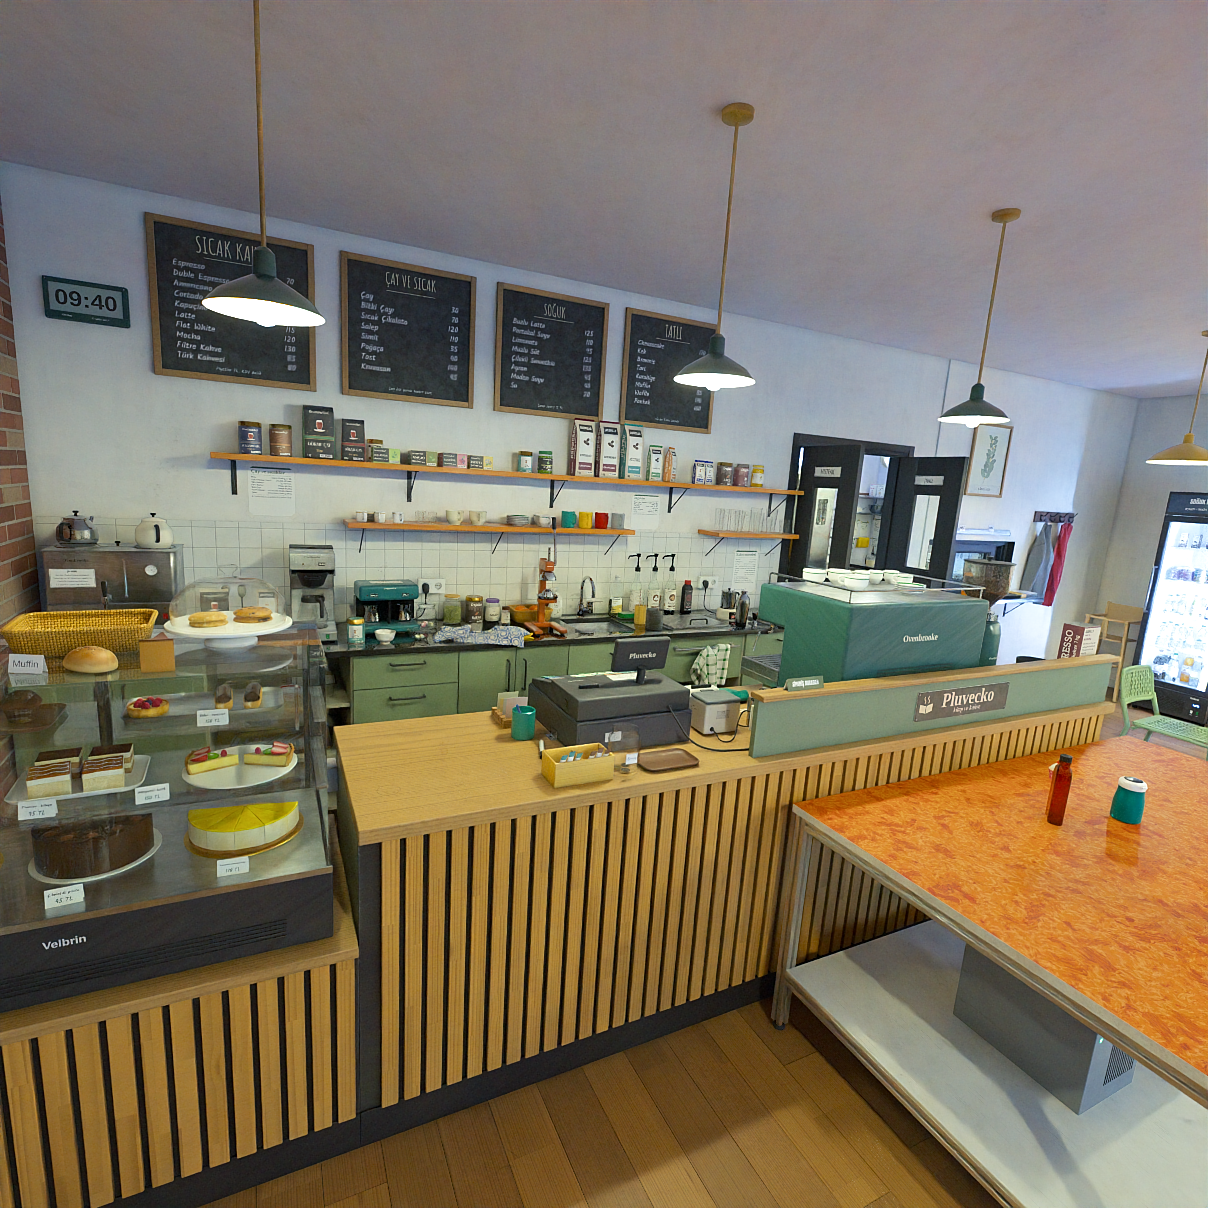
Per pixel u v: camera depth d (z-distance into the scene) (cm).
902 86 183.2
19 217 273.4
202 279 303.0
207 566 326.8
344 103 209.6
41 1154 137.8
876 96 188.5
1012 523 599.5
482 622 381.0
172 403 308.5
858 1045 186.9
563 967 190.4
